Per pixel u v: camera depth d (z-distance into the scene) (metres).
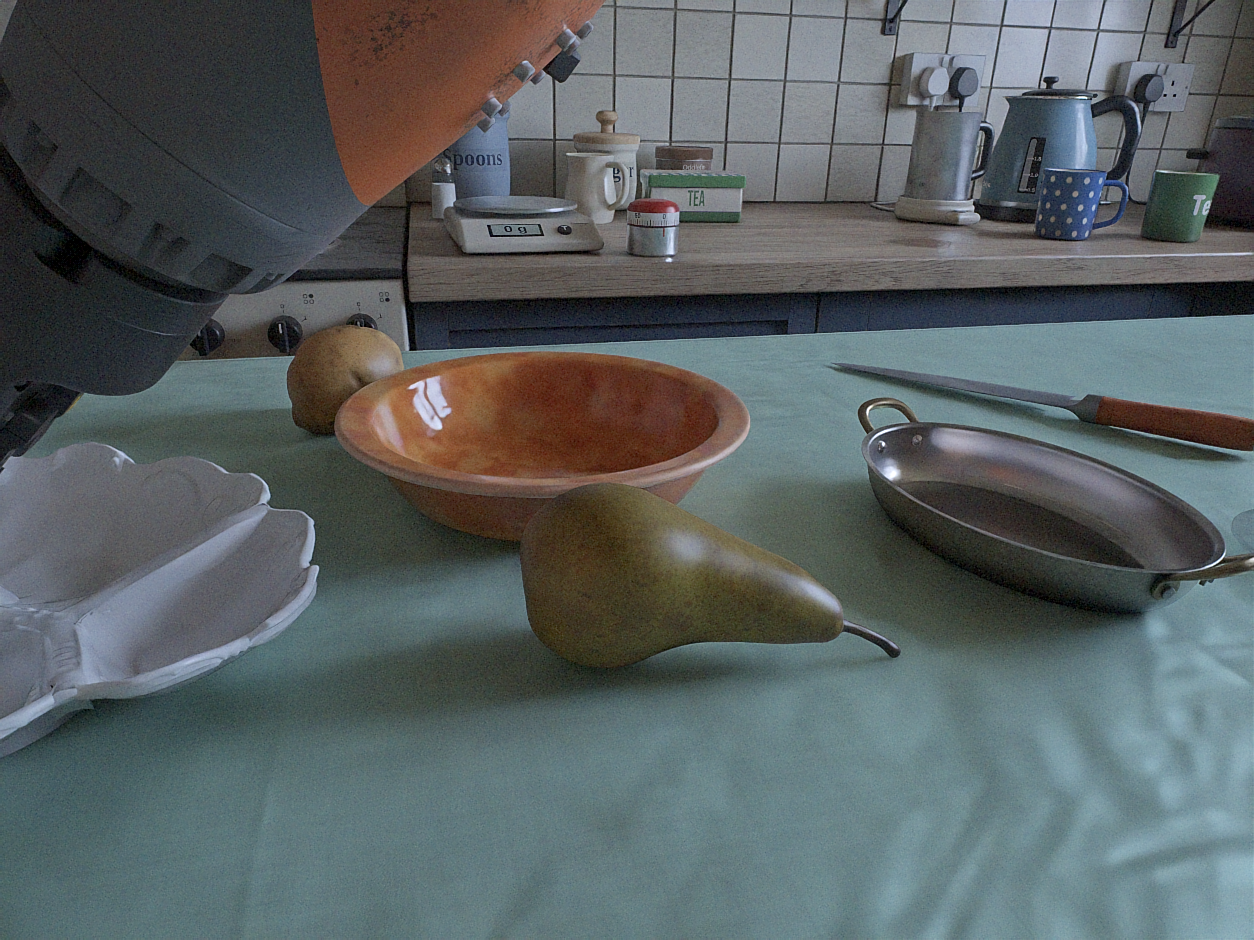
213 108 0.220
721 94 1.502
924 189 1.354
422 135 0.249
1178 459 0.589
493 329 1.005
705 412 0.528
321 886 0.255
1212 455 0.598
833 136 1.576
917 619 0.396
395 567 0.430
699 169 1.424
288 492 0.508
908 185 1.380
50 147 0.227
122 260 0.256
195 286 0.262
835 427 0.633
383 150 0.246
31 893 0.251
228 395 0.669
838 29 1.503
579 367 0.597
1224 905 0.256
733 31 1.469
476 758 0.306
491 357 0.595
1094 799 0.295
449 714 0.328
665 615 0.328
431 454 0.539
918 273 1.049
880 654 0.370
